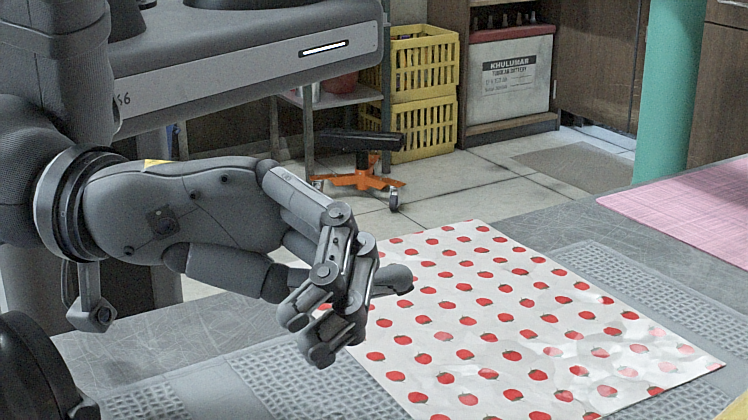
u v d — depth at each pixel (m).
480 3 3.405
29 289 1.033
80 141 0.520
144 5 0.916
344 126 3.538
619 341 0.539
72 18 0.476
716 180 0.816
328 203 0.406
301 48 0.884
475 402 0.480
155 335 0.555
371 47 0.973
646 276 0.626
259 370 0.513
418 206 3.024
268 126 3.395
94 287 0.501
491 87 3.625
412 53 3.602
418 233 0.704
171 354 0.534
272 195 0.425
